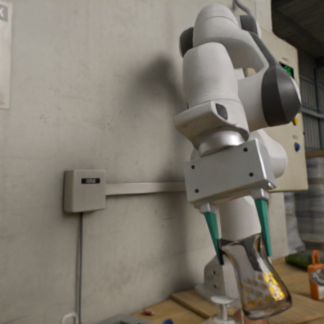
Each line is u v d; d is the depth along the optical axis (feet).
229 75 1.899
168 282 3.253
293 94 2.006
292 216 20.879
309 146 40.165
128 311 2.884
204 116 1.626
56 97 2.617
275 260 4.638
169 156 3.464
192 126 1.682
